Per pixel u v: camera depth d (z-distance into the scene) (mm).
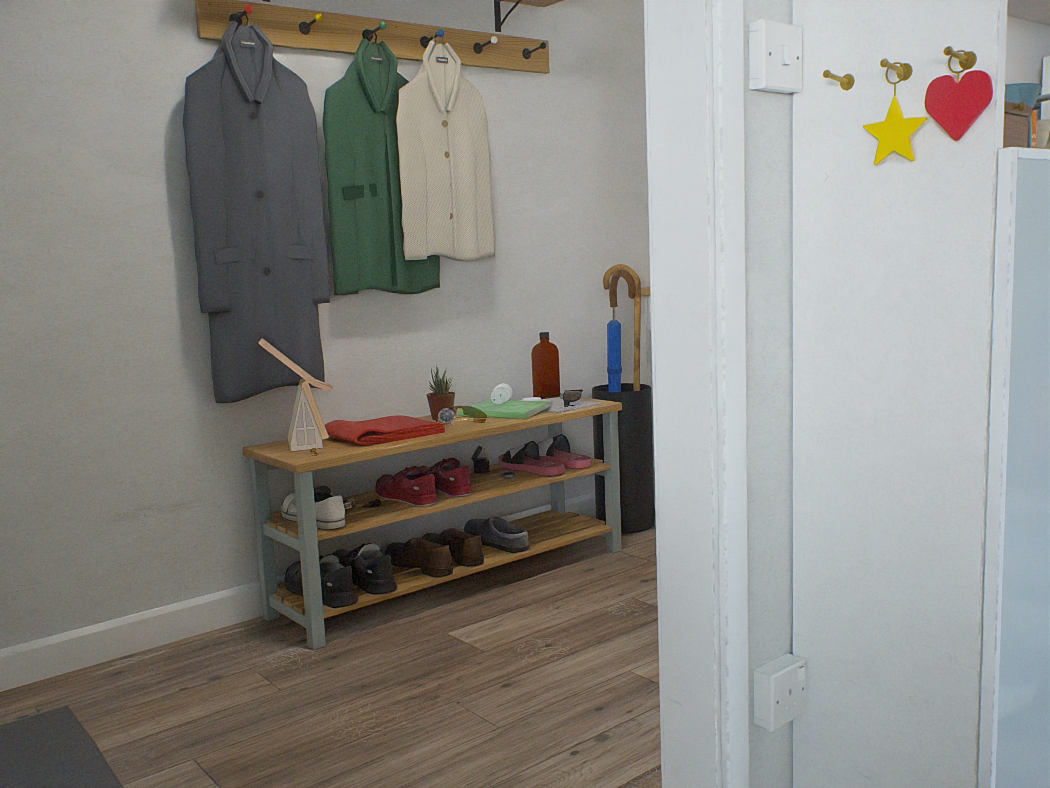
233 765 1858
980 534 1201
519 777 1771
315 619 2377
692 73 1236
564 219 3199
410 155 2684
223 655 2376
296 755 1884
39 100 2177
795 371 1382
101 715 2088
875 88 1231
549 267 3177
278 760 1869
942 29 1155
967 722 1248
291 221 2498
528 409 2798
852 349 1306
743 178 1260
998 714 1234
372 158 2658
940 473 1231
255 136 2420
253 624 2568
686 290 1292
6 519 2214
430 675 2213
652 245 1329
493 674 2203
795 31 1285
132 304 2347
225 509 2546
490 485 2789
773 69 1264
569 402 2944
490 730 1948
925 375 1230
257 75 2411
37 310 2215
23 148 2166
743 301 1283
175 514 2462
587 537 2951
